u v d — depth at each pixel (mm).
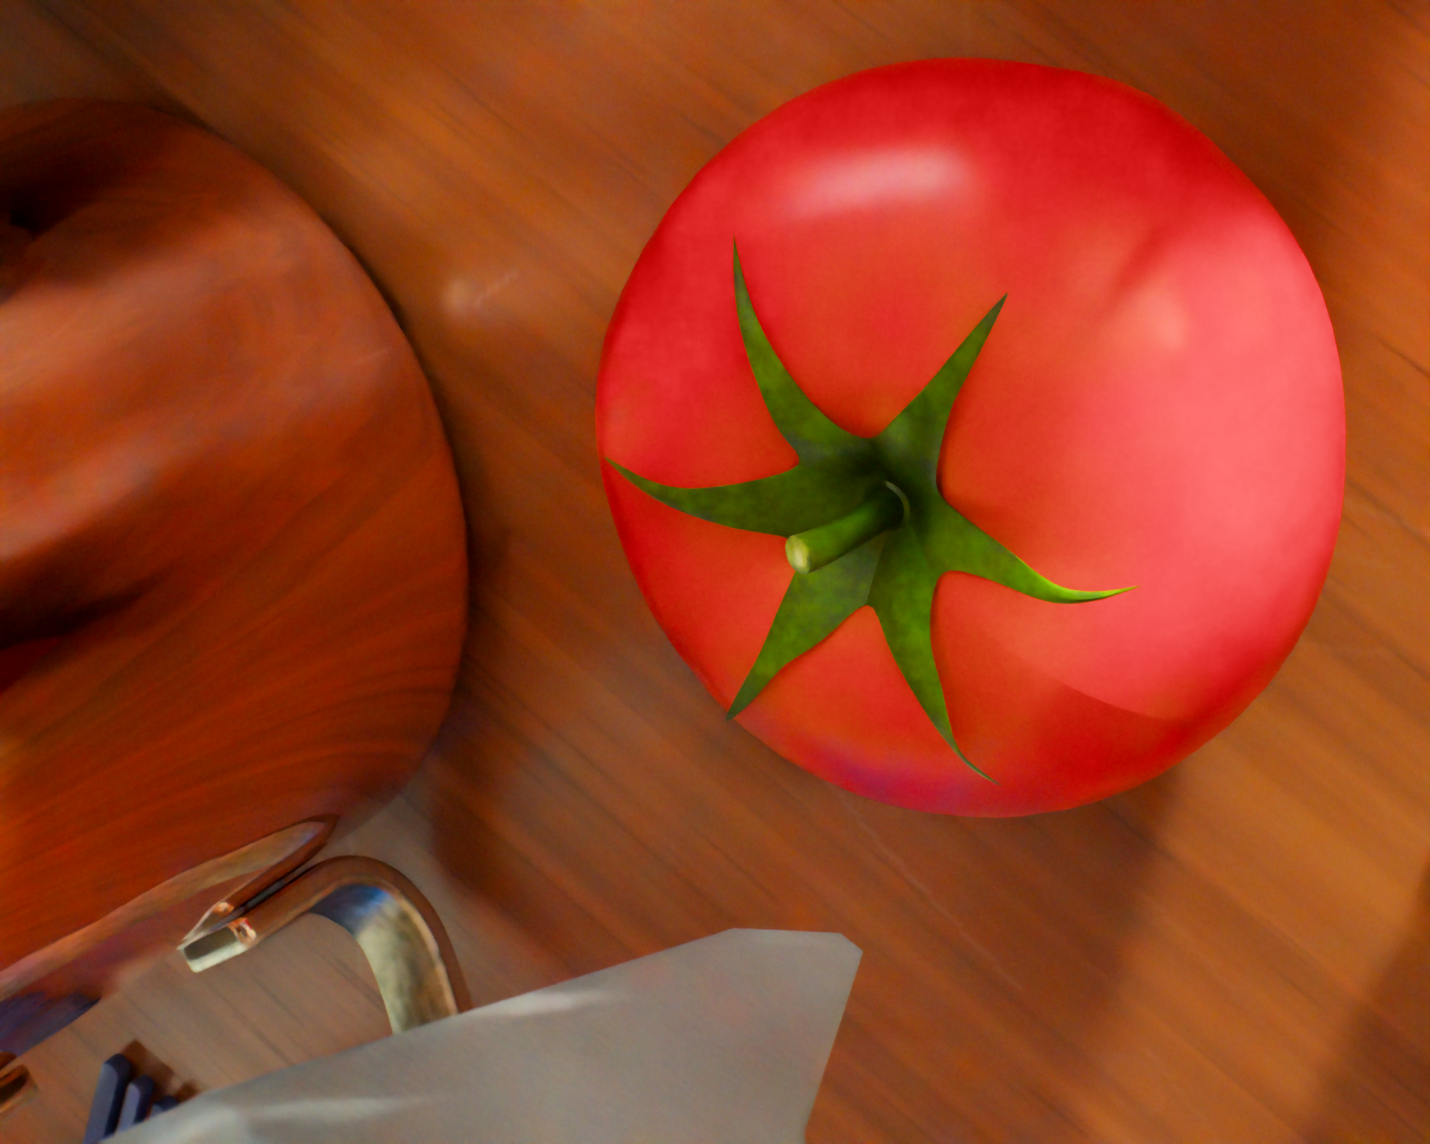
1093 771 213
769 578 215
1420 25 217
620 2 258
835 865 281
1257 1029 260
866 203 203
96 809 246
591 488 281
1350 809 246
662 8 256
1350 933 251
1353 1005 253
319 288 275
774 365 204
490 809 305
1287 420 204
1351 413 233
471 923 313
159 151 278
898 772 217
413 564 278
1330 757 245
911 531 210
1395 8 218
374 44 276
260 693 262
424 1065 85
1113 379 197
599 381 222
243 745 261
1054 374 197
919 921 278
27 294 254
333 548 268
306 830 281
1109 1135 274
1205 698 209
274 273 272
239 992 340
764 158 210
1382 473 233
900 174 203
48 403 247
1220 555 202
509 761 301
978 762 214
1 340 248
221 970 341
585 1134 88
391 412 276
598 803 296
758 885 288
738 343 207
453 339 284
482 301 280
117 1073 355
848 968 137
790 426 207
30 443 244
